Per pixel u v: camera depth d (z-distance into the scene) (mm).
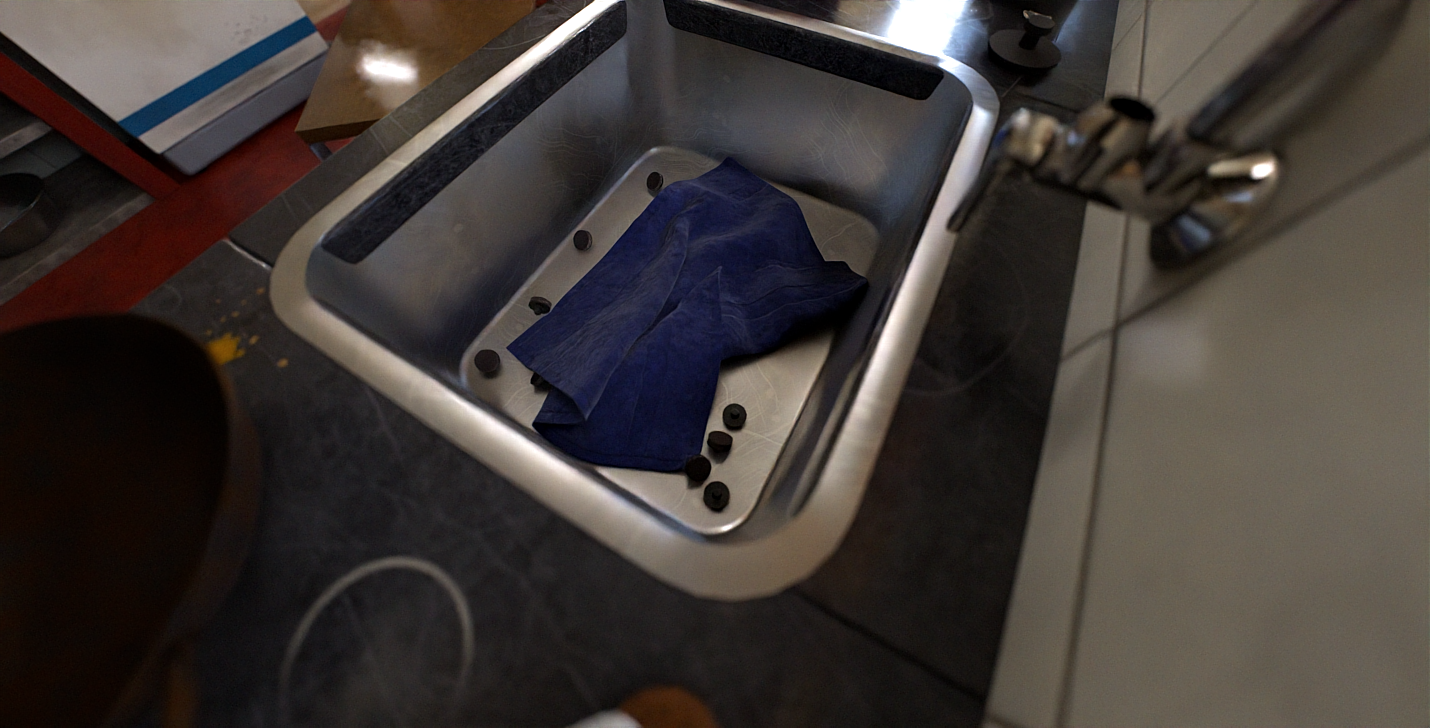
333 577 205
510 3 1293
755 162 582
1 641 186
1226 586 117
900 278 283
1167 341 181
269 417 243
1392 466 96
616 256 532
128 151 1427
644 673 187
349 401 248
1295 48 136
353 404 247
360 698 183
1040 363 254
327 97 1086
